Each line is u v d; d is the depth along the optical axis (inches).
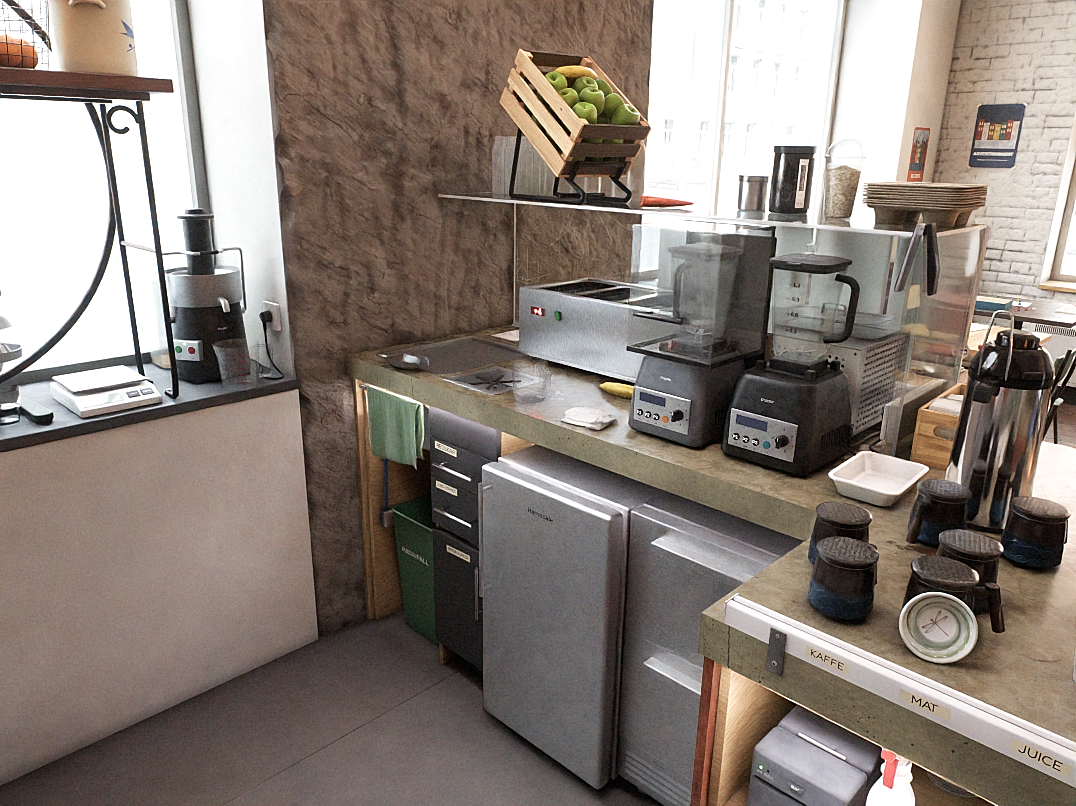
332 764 88.31
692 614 72.27
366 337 104.68
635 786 85.97
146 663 93.29
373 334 105.33
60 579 84.26
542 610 83.10
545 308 97.26
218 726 93.76
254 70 90.76
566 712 83.87
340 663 105.50
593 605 77.47
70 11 78.37
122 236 91.15
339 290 99.90
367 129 97.83
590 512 75.15
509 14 108.98
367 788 85.10
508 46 109.48
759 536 70.10
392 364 96.99
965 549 46.51
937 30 212.49
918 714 38.77
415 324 108.91
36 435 79.35
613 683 80.28
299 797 83.78
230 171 99.85
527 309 99.49
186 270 98.41
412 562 108.44
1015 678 41.53
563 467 84.50
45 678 85.47
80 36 79.14
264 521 100.24
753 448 68.37
